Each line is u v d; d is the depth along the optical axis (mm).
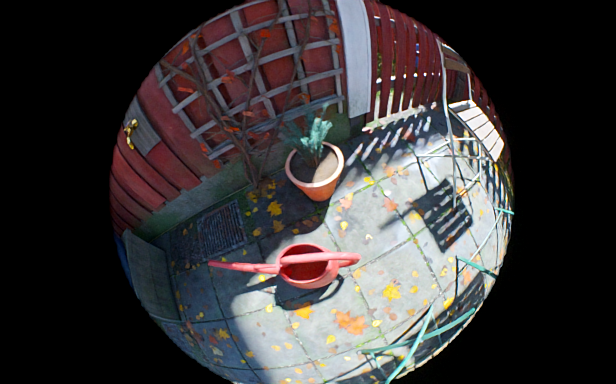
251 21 386
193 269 902
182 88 455
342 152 1119
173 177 787
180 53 339
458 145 1008
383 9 409
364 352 559
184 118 571
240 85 613
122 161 467
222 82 536
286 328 696
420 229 816
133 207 727
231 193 1115
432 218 827
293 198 1022
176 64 374
